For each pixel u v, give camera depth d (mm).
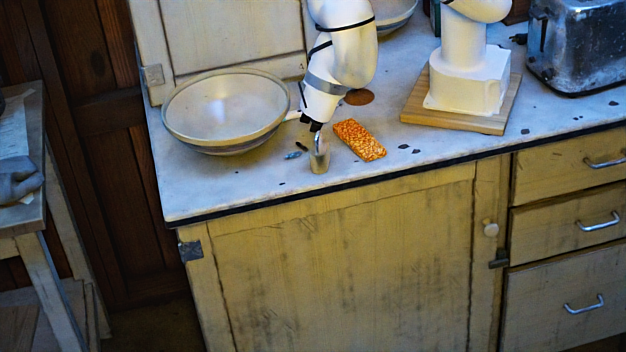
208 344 1761
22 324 2125
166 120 1581
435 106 1632
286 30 1711
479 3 1392
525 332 1984
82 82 2130
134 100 2141
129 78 2155
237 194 1520
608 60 1614
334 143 1608
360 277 1757
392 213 1674
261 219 1598
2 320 2140
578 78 1620
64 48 2065
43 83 1973
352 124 1624
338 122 1658
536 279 1881
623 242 1888
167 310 2476
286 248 1664
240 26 1682
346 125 1623
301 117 1592
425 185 1642
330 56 1490
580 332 2038
